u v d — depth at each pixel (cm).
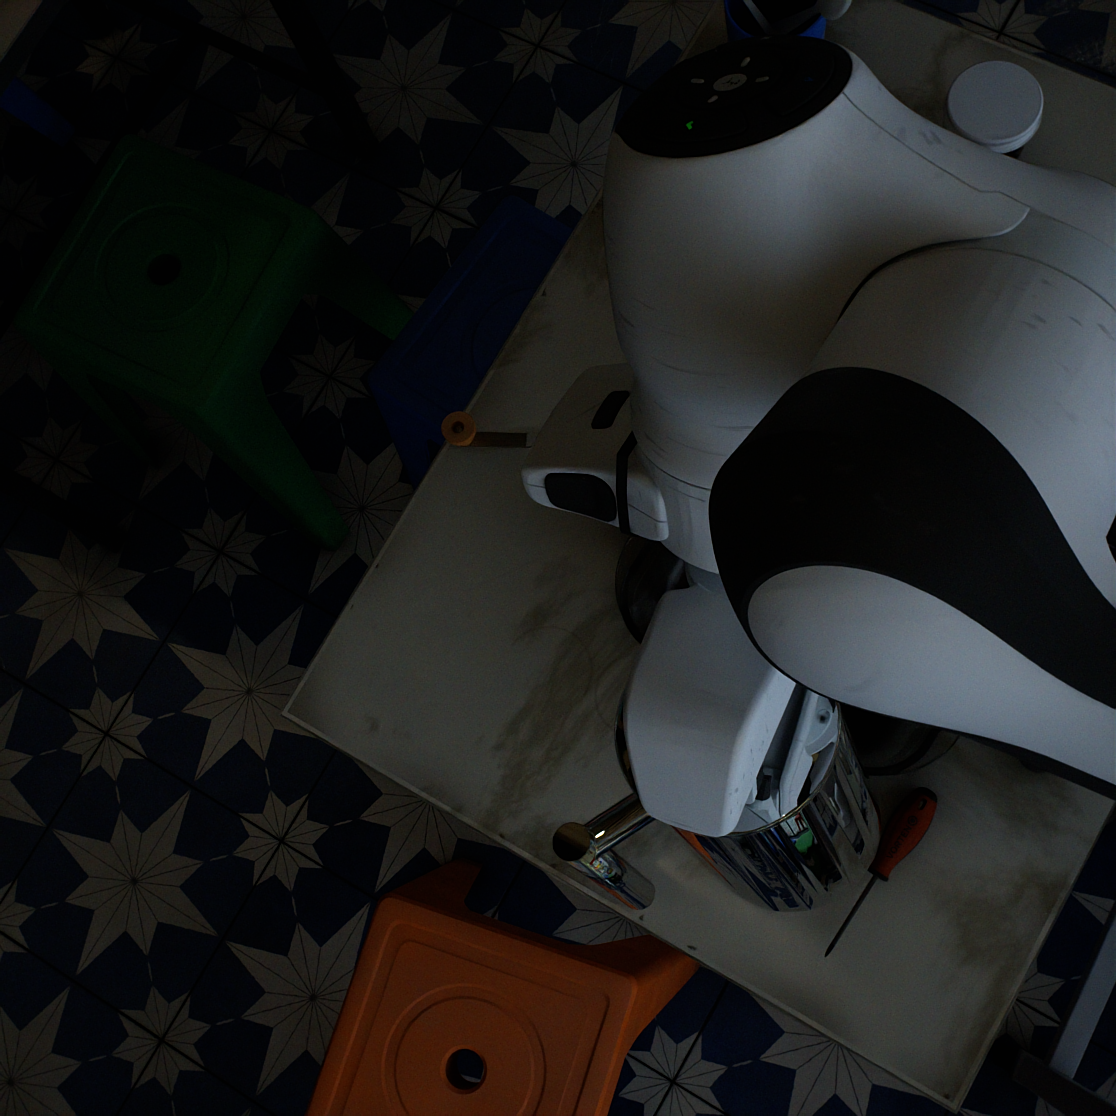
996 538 32.7
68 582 199.0
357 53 212.4
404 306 183.0
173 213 158.8
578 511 53.4
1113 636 33.7
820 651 35.8
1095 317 37.0
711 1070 172.1
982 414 34.3
